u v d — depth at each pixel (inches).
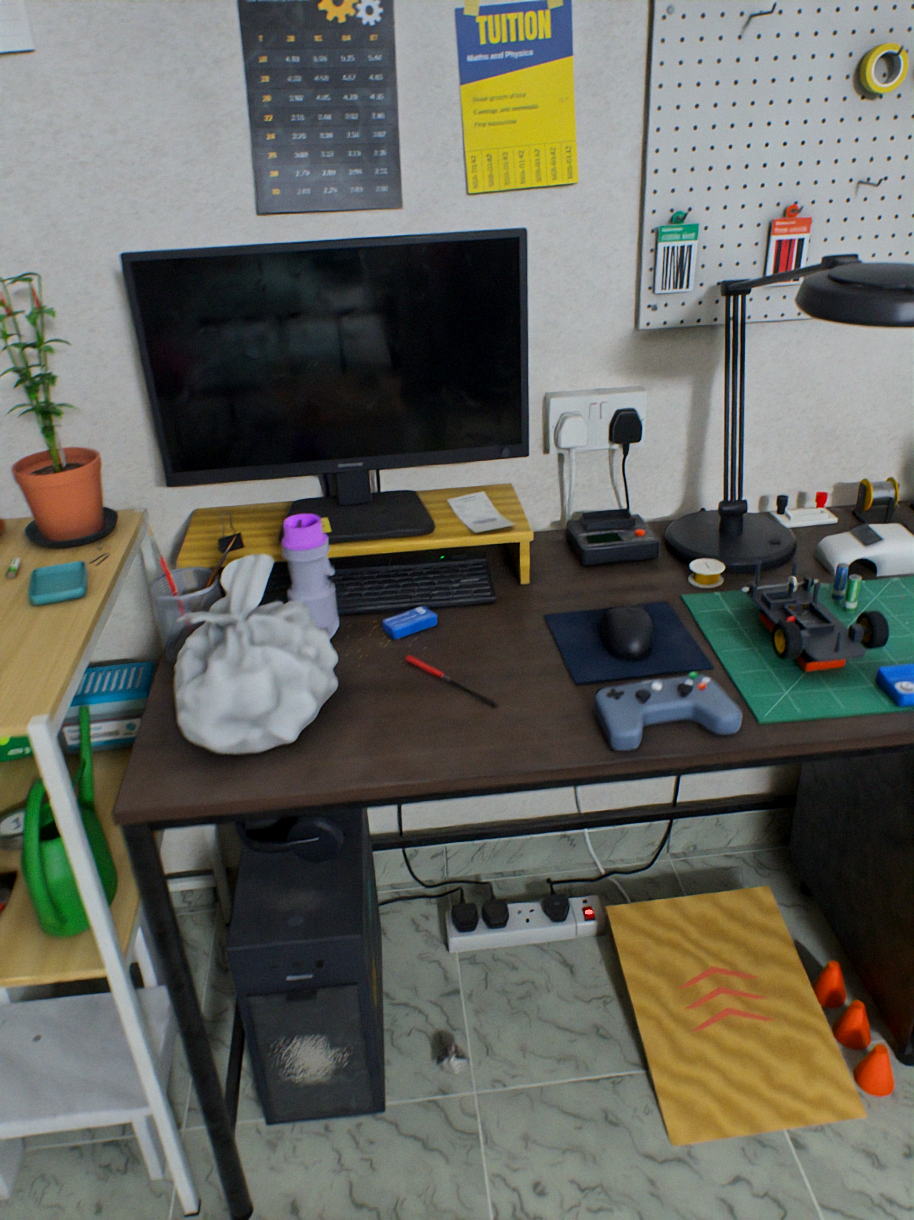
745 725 40.95
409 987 65.20
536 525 60.53
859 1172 53.07
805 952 66.38
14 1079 51.47
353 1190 53.37
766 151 50.48
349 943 49.66
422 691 44.28
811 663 43.97
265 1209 52.66
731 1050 58.84
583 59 48.25
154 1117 48.13
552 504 59.94
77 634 42.30
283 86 47.32
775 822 74.89
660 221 51.61
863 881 60.20
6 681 39.11
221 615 38.76
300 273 46.63
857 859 60.74
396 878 73.41
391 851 72.09
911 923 54.80
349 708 43.32
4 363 52.31
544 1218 51.63
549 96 48.78
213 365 48.22
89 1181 54.44
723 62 48.23
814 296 36.31
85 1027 54.17
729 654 45.75
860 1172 53.06
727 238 52.42
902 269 37.16
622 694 41.52
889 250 53.69
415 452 51.78
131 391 53.77
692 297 53.77
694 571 51.95
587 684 44.22
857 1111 56.07
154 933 41.25
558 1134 55.70
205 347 47.75
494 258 47.43
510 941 67.66
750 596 47.88
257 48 46.46
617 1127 55.92
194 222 49.94
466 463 58.01
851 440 60.04
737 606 49.80
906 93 49.85
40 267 50.18
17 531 52.75
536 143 49.61
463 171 50.15
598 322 54.74
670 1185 52.88
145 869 39.39
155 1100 47.50
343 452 51.27
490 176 50.06
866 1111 56.14
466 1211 52.12
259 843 54.07
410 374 49.70
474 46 47.41
